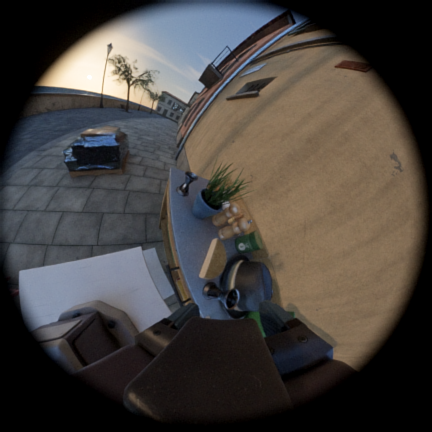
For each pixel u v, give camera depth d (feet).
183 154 4.754
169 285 1.850
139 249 0.623
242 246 0.996
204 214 0.798
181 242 0.648
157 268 1.963
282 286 0.734
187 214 0.856
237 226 0.810
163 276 1.927
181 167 4.629
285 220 0.933
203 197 0.783
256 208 1.341
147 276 0.525
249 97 0.876
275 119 0.710
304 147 0.524
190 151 3.976
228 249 0.974
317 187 0.511
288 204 0.898
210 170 2.397
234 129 1.581
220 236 0.964
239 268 0.743
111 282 0.233
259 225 1.284
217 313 0.392
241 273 0.664
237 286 0.566
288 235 0.874
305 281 0.470
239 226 0.777
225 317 0.385
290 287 0.621
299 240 0.723
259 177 1.268
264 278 0.602
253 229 1.307
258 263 0.682
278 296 0.677
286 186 0.905
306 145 0.486
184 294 1.241
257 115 0.967
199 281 0.533
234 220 1.216
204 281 0.557
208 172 2.474
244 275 0.623
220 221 0.971
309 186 0.610
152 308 0.334
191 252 0.656
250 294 0.444
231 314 0.415
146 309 0.292
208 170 2.479
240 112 1.298
